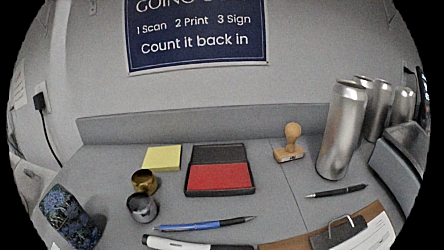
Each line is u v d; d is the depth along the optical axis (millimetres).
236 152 360
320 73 359
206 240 187
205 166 307
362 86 204
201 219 219
